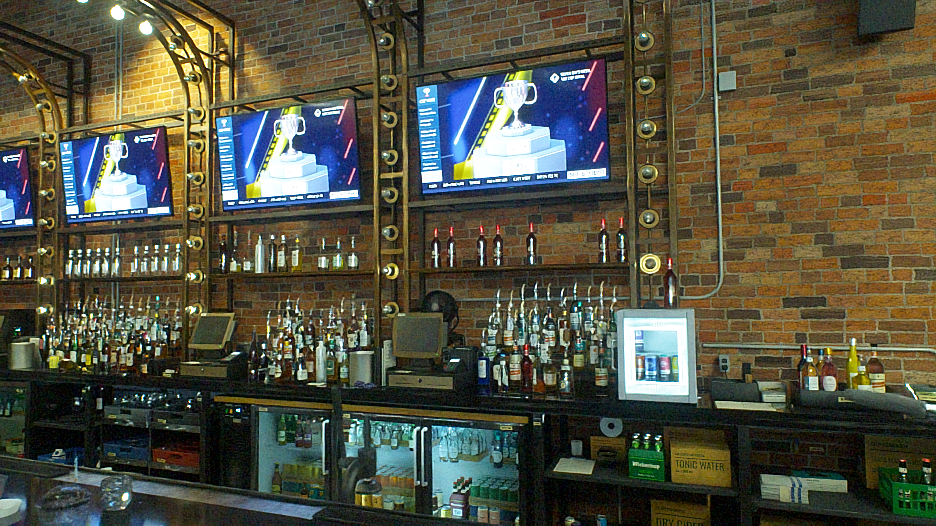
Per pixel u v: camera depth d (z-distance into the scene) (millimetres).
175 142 5562
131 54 5824
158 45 5693
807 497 2947
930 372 3357
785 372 3625
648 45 3723
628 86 3717
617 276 4018
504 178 4006
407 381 3751
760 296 3692
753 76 3755
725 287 3767
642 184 3981
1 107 6542
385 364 3907
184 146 5077
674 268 3574
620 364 3229
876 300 3466
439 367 3952
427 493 3690
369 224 4751
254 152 4746
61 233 5935
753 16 3769
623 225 3791
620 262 3685
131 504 1719
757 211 3717
